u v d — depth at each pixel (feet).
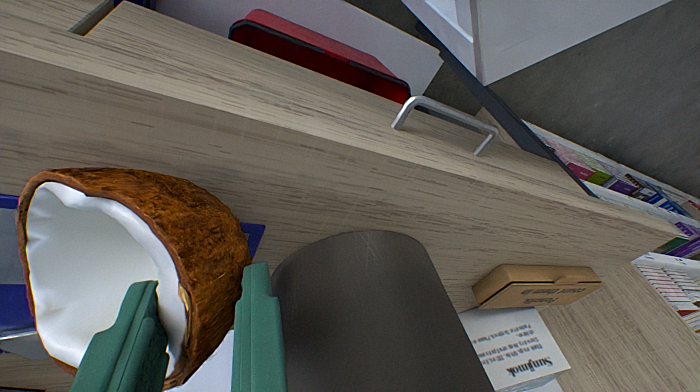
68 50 0.429
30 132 0.464
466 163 0.815
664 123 5.523
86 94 0.441
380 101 1.109
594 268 1.518
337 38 2.564
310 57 2.624
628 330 2.513
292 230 0.778
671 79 4.743
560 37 0.825
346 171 0.664
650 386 2.341
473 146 1.236
